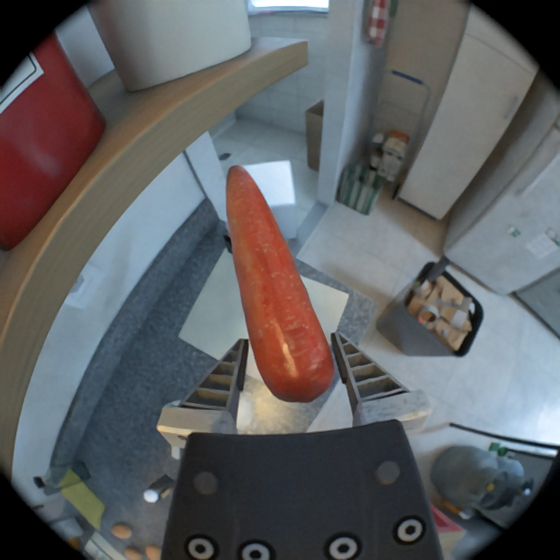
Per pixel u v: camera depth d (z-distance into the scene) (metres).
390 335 1.153
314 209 1.603
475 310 0.832
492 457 0.647
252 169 1.277
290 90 1.547
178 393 0.405
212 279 0.479
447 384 1.119
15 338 0.052
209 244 0.515
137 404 0.397
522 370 1.041
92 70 0.138
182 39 0.070
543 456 0.476
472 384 1.090
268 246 0.120
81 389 0.344
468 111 0.684
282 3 0.863
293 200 1.172
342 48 0.598
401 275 1.389
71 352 0.314
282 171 1.253
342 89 0.784
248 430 0.374
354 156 1.525
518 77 0.342
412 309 0.874
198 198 0.465
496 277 1.110
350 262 1.444
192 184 0.427
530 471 0.513
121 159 0.071
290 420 0.378
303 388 0.098
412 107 1.149
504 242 0.891
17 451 0.175
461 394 1.080
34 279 0.056
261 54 0.095
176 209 0.425
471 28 0.312
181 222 0.458
